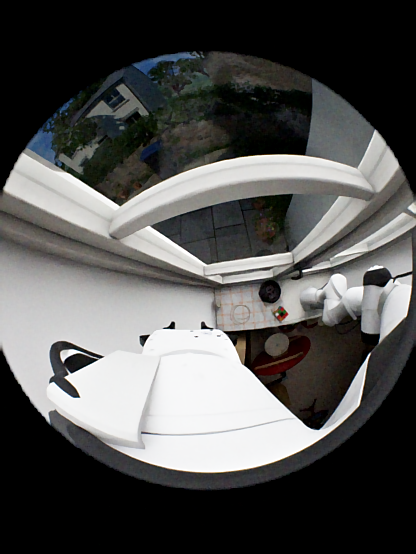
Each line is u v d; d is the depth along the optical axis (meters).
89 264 0.149
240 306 0.844
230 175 0.077
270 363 0.965
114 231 0.113
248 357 1.140
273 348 1.054
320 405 0.701
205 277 0.471
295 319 0.706
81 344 0.106
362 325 0.132
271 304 0.780
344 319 1.071
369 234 0.084
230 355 0.089
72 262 0.121
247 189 0.081
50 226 0.054
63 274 0.104
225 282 0.797
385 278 0.076
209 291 0.823
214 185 0.080
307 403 0.865
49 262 0.079
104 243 0.125
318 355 1.121
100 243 0.122
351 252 0.278
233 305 0.860
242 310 0.835
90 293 0.150
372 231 0.073
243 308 0.835
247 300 0.837
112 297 0.195
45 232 0.053
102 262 0.151
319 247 0.203
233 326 0.832
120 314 0.204
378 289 0.096
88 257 0.123
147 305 0.287
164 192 0.094
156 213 0.101
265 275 0.727
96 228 0.100
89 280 0.151
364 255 0.285
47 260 0.076
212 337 0.130
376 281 0.103
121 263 0.180
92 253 0.127
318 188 0.064
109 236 0.119
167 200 0.091
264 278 0.733
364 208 0.056
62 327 0.084
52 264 0.085
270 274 0.719
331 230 0.146
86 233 0.093
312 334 1.249
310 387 0.984
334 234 0.140
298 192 0.076
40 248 0.057
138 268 0.218
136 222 0.107
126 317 0.217
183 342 0.109
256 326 0.784
